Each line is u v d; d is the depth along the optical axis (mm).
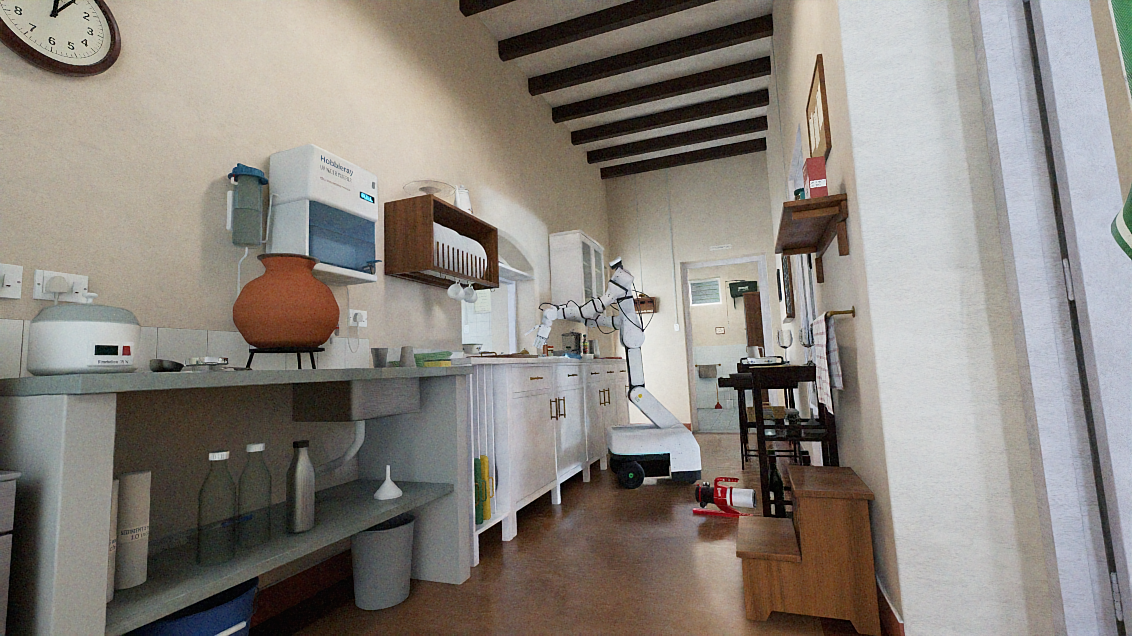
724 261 6259
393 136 2635
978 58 1386
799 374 2210
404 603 1843
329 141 2218
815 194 1680
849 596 1531
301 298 1500
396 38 2723
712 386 9161
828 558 1559
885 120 1471
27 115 1277
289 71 2046
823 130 1892
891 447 1398
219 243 1718
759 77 4587
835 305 2022
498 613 1737
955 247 1384
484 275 2874
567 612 1723
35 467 911
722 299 9233
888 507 1420
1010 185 1301
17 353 1221
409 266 2433
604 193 6622
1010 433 1308
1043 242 1277
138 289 1479
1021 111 1306
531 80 4428
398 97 2699
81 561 899
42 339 1047
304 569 1917
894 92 1469
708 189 6235
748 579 1634
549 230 4644
